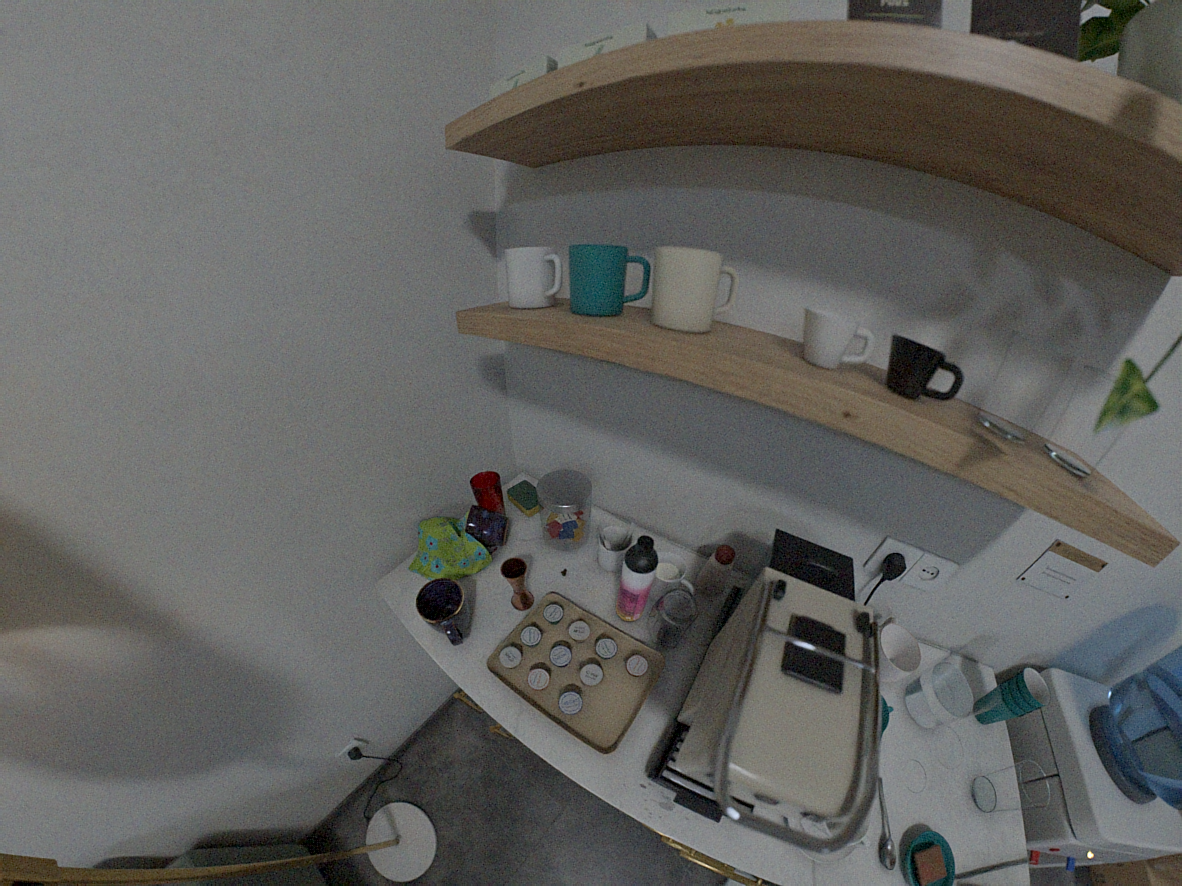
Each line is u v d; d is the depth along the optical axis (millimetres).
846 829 95
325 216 293
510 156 377
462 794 671
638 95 201
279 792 331
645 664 422
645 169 364
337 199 295
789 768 151
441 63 286
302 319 328
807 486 454
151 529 185
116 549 140
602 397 621
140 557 169
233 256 212
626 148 350
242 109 133
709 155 309
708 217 359
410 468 597
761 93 160
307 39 134
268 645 355
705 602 547
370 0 148
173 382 193
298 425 371
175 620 208
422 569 581
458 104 355
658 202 383
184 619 221
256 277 249
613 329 322
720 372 278
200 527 250
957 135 98
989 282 179
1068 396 146
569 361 625
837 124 167
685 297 305
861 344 320
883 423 204
